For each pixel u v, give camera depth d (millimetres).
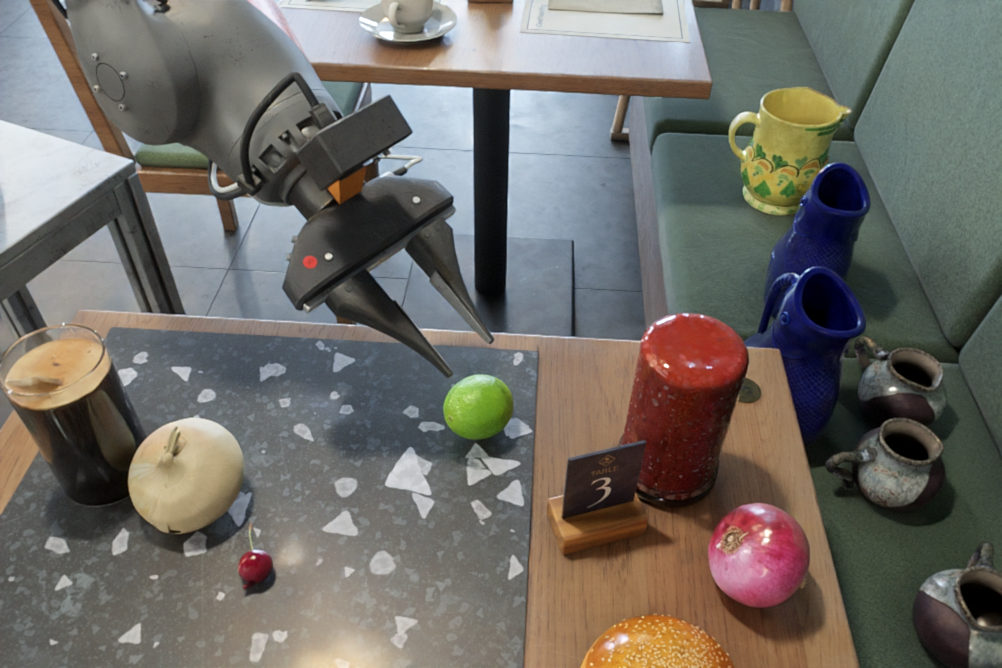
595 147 2468
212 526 642
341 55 1234
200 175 1550
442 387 752
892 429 995
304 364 769
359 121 558
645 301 1798
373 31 1271
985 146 1177
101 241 2092
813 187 1127
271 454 694
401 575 615
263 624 586
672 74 1213
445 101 2650
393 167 2366
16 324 1328
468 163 2390
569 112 2616
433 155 2417
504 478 681
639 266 2067
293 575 614
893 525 992
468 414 672
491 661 570
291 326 810
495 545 636
